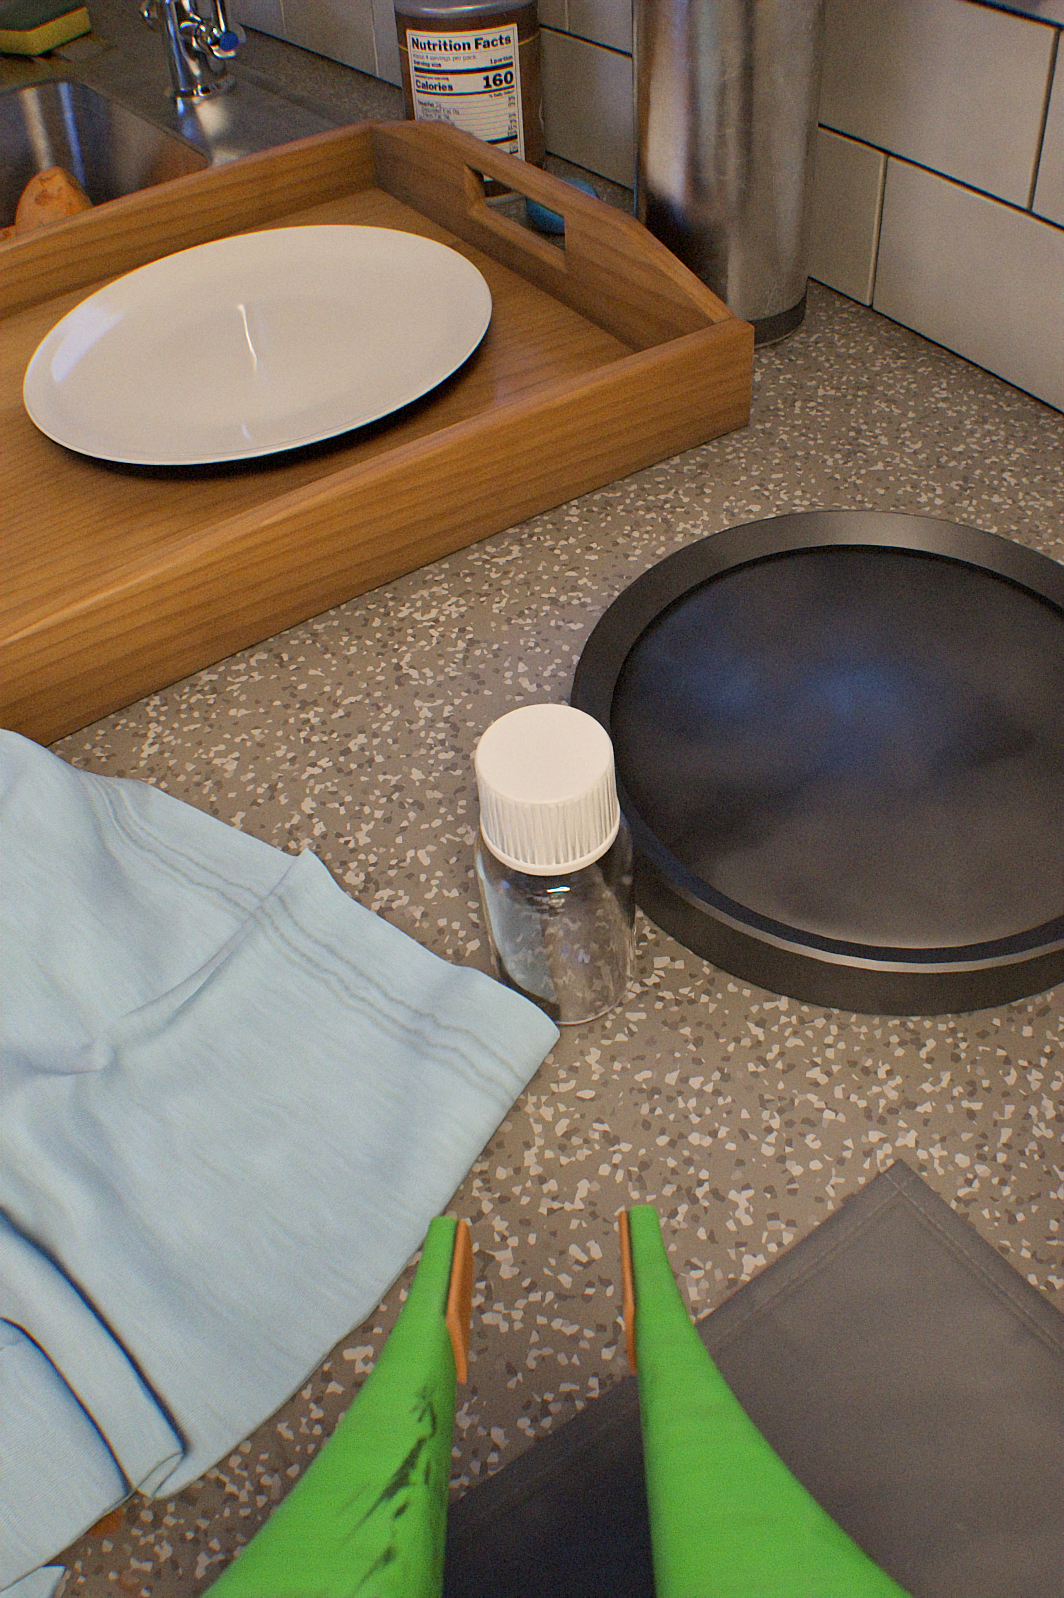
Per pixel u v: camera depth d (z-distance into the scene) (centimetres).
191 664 39.3
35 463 46.9
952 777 34.6
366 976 31.7
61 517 44.3
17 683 35.5
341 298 54.1
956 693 36.8
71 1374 23.0
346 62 82.3
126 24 96.3
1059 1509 22.7
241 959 31.6
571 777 25.7
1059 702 36.5
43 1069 28.3
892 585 40.1
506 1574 22.1
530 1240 27.3
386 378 48.8
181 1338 24.4
